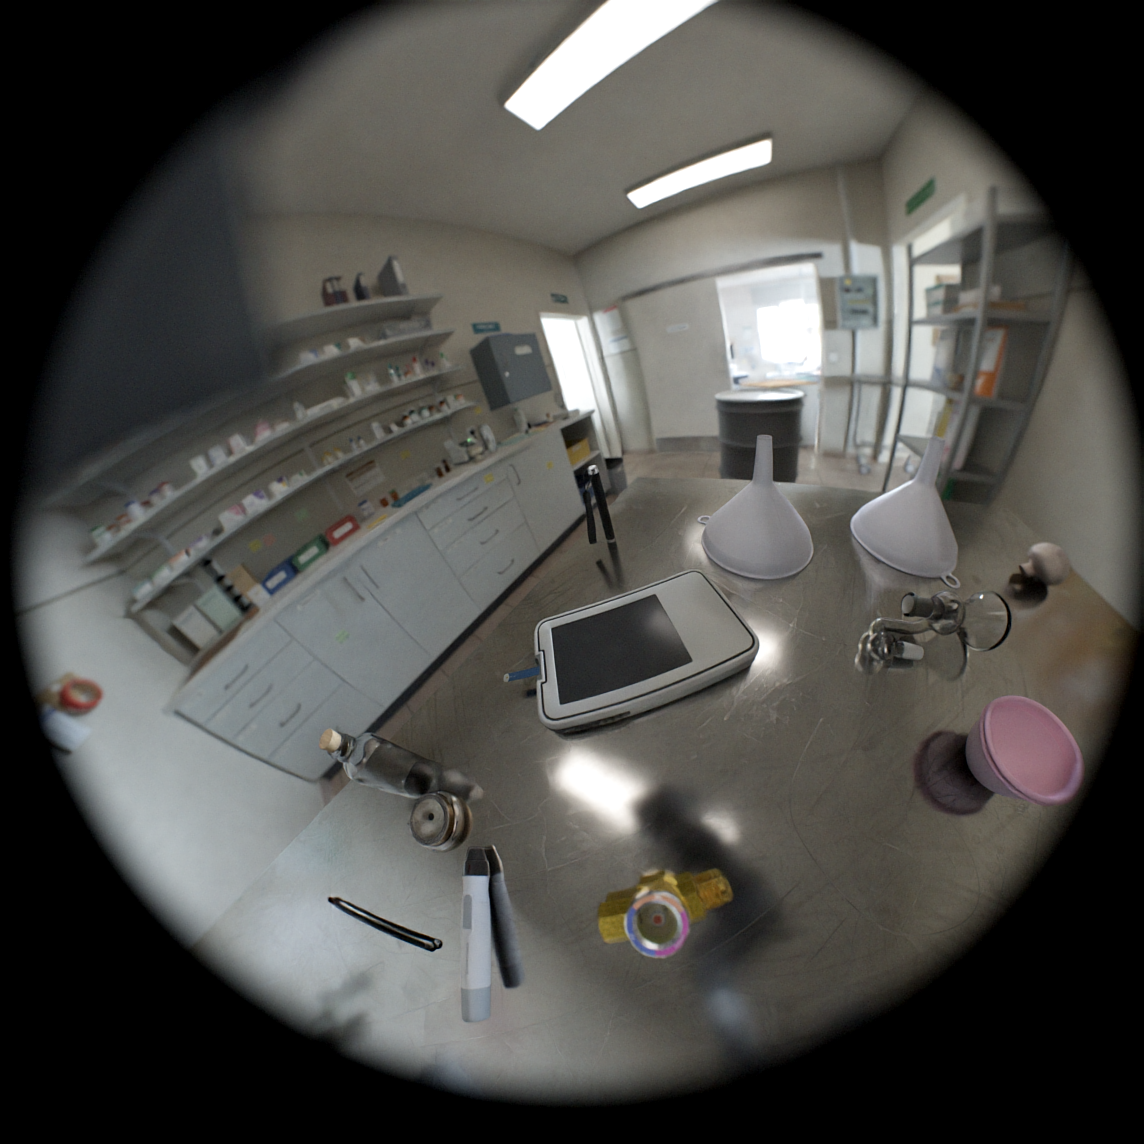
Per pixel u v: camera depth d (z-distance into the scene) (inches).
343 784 27.46
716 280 67.36
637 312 91.81
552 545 79.69
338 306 28.36
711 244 59.65
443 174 26.29
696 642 7.26
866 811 2.26
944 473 22.90
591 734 6.59
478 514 53.16
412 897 2.62
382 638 39.08
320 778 26.13
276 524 33.27
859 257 34.29
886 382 51.87
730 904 2.02
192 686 11.68
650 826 4.03
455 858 3.72
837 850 1.97
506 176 33.00
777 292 135.47
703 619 7.86
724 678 6.81
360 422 44.98
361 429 45.52
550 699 6.99
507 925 2.29
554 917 2.46
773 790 3.74
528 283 73.31
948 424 22.07
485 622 61.30
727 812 3.76
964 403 15.75
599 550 14.57
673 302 81.51
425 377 47.52
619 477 100.03
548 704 6.85
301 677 26.37
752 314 160.67
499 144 22.65
